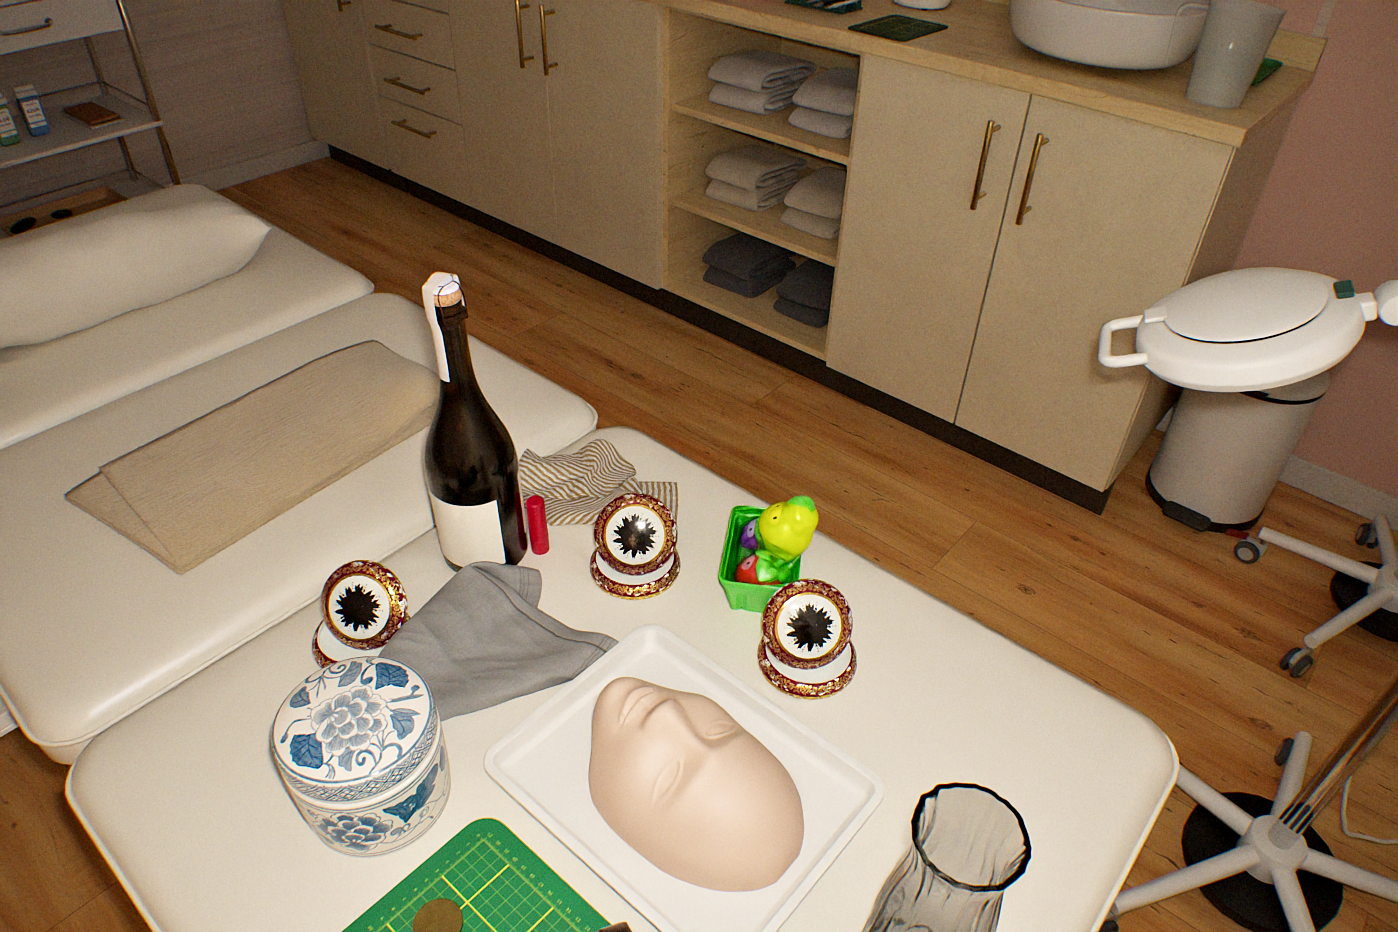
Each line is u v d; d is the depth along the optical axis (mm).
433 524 1029
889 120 1800
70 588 905
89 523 979
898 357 2062
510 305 2617
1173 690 1610
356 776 634
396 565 948
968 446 2122
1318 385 1728
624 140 2311
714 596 922
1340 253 1794
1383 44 1589
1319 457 2006
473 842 709
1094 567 1849
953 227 1819
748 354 2443
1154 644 1693
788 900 661
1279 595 1798
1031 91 1570
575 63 2296
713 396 2287
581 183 2496
